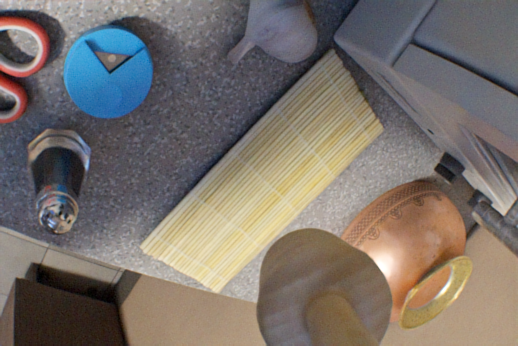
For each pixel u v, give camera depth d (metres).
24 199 0.291
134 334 1.285
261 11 0.256
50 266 1.352
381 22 0.278
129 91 0.266
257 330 0.899
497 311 0.543
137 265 0.373
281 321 0.055
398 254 0.429
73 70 0.241
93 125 0.288
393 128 0.420
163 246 0.361
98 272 1.458
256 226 0.397
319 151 0.385
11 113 0.243
